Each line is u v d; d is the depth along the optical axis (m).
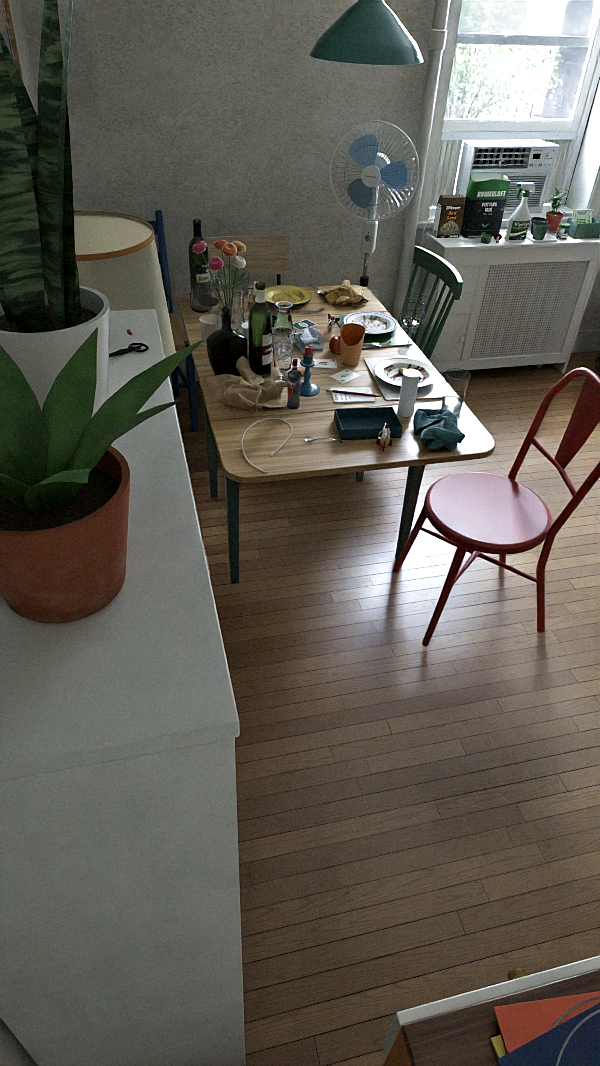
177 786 0.554
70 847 0.576
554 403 3.715
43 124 0.674
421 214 3.438
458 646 2.366
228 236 3.065
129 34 2.718
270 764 1.993
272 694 2.182
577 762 2.038
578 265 3.579
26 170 0.651
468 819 1.889
